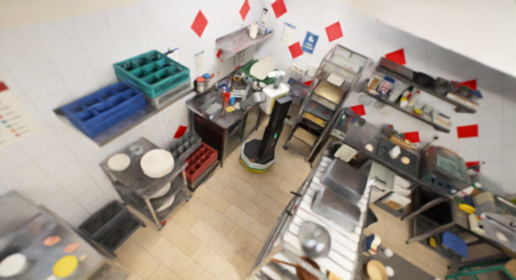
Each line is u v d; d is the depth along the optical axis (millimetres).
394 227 3143
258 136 3749
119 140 2010
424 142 3060
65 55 1306
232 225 2657
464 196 2638
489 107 2456
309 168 3525
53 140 1497
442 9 801
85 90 1512
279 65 3467
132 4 1491
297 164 3526
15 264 1289
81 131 1376
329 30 2796
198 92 2590
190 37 2125
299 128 3496
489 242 2302
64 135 1545
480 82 2363
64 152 1610
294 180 3303
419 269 1891
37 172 1514
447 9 794
